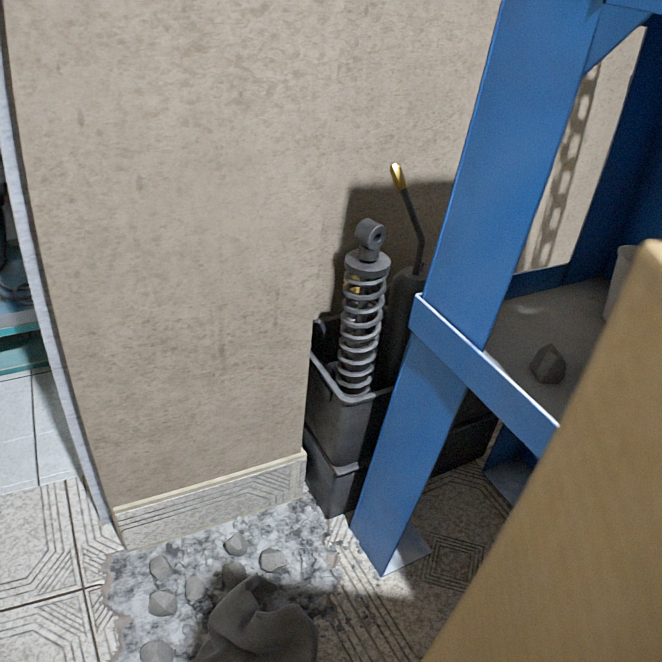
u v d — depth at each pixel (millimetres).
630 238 607
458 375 470
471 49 637
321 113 467
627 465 101
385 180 693
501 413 426
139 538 669
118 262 454
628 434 103
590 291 612
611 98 814
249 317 560
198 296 515
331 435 675
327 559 706
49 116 359
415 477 568
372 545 689
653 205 566
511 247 394
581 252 600
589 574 107
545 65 332
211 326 543
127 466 595
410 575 691
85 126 376
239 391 614
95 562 651
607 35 285
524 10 336
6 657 519
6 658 518
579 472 123
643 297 106
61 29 329
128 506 627
